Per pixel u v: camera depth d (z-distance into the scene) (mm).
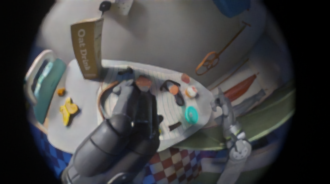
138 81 218
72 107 81
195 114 279
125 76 241
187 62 500
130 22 187
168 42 329
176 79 390
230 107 123
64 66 84
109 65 228
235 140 58
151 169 555
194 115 273
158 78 321
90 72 141
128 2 95
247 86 420
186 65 530
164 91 294
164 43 331
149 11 162
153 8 151
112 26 170
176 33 283
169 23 229
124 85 50
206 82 949
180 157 833
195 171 658
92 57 111
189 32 279
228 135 92
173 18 205
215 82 1012
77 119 84
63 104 62
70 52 122
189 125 257
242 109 460
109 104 164
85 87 139
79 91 120
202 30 261
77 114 90
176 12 176
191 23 228
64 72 86
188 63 512
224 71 763
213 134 464
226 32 233
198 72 655
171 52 396
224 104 134
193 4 124
